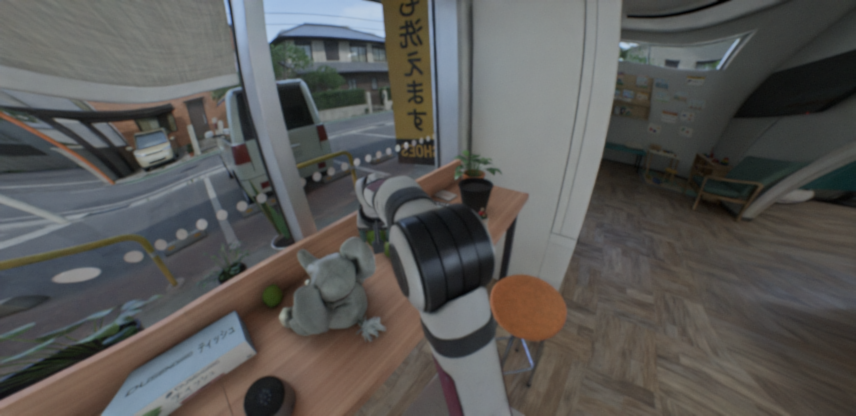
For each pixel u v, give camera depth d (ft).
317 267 1.367
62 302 4.938
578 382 3.322
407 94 5.231
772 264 4.871
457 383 0.494
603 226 7.461
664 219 7.494
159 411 0.935
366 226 1.657
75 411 0.981
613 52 2.406
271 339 1.504
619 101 11.597
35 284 5.686
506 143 3.945
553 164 3.579
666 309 4.180
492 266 0.498
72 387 0.949
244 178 8.720
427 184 3.418
